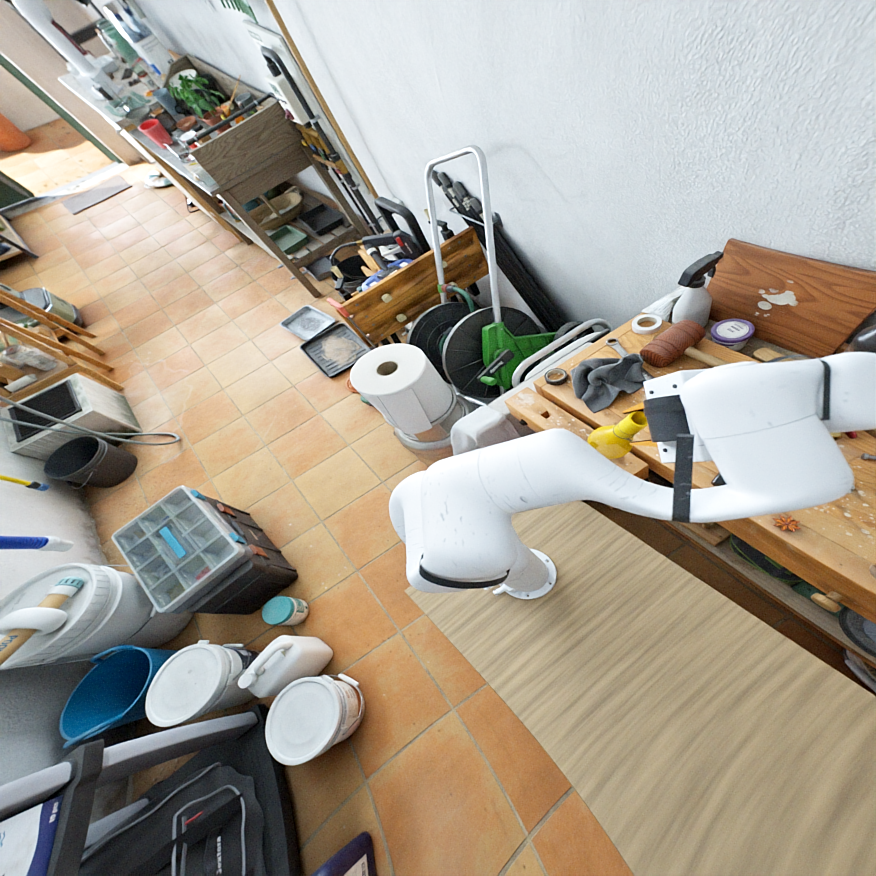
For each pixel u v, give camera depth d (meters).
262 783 1.584
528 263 1.822
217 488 2.427
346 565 1.981
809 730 0.834
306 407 2.584
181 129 2.929
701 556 1.632
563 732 0.903
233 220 3.421
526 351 1.668
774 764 0.826
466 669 1.639
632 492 0.411
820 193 0.874
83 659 1.752
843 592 0.866
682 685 0.892
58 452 2.600
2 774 1.620
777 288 1.034
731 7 0.828
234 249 3.816
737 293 1.108
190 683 1.621
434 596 1.104
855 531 0.831
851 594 0.845
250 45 2.293
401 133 1.783
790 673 0.868
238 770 1.624
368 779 1.563
